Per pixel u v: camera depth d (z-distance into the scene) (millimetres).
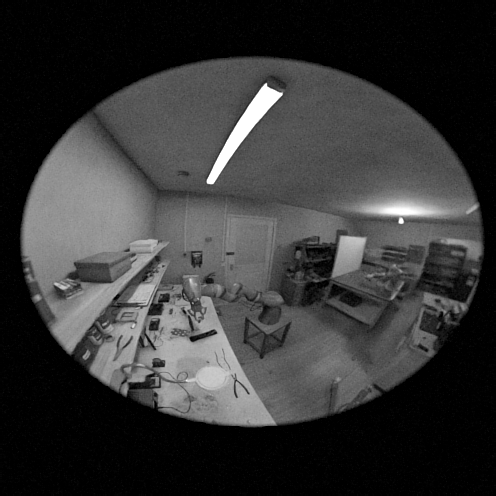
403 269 2564
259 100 266
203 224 1992
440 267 2219
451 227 1520
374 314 1654
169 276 1894
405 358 480
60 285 200
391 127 277
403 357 499
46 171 149
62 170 207
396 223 2770
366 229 3615
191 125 434
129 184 769
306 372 928
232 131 483
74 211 317
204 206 1944
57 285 194
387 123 265
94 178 391
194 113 354
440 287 1989
